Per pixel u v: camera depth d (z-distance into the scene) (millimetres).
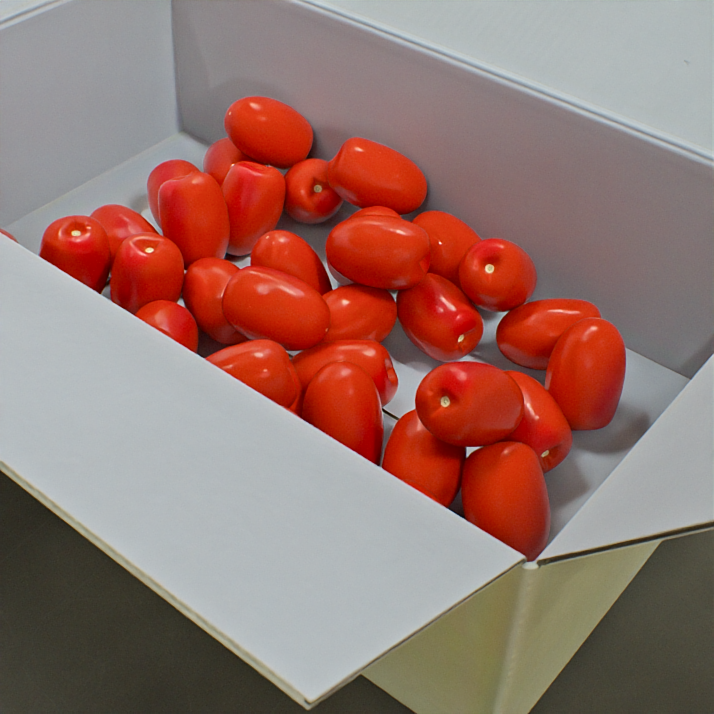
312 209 750
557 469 629
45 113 767
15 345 419
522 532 552
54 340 434
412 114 720
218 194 713
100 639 543
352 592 337
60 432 370
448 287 682
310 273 685
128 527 331
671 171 616
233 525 351
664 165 617
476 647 447
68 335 443
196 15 805
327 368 597
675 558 592
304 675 294
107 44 783
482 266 660
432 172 737
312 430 432
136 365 437
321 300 637
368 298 675
